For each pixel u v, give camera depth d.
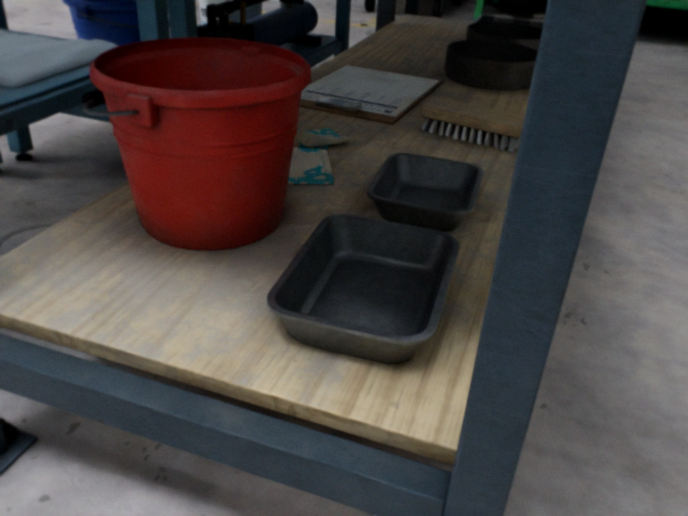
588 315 0.987
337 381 0.532
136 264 0.670
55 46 0.972
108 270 0.657
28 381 0.560
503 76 1.303
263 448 0.495
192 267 0.671
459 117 1.033
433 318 0.541
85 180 1.301
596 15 0.274
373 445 0.736
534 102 0.300
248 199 0.677
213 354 0.553
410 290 0.650
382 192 0.806
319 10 3.091
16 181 1.279
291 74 0.730
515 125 0.995
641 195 1.396
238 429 0.504
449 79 1.376
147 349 0.554
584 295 1.036
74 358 0.565
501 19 1.764
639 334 0.952
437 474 0.477
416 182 0.877
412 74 1.394
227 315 0.602
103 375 0.548
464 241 0.754
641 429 0.783
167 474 0.684
